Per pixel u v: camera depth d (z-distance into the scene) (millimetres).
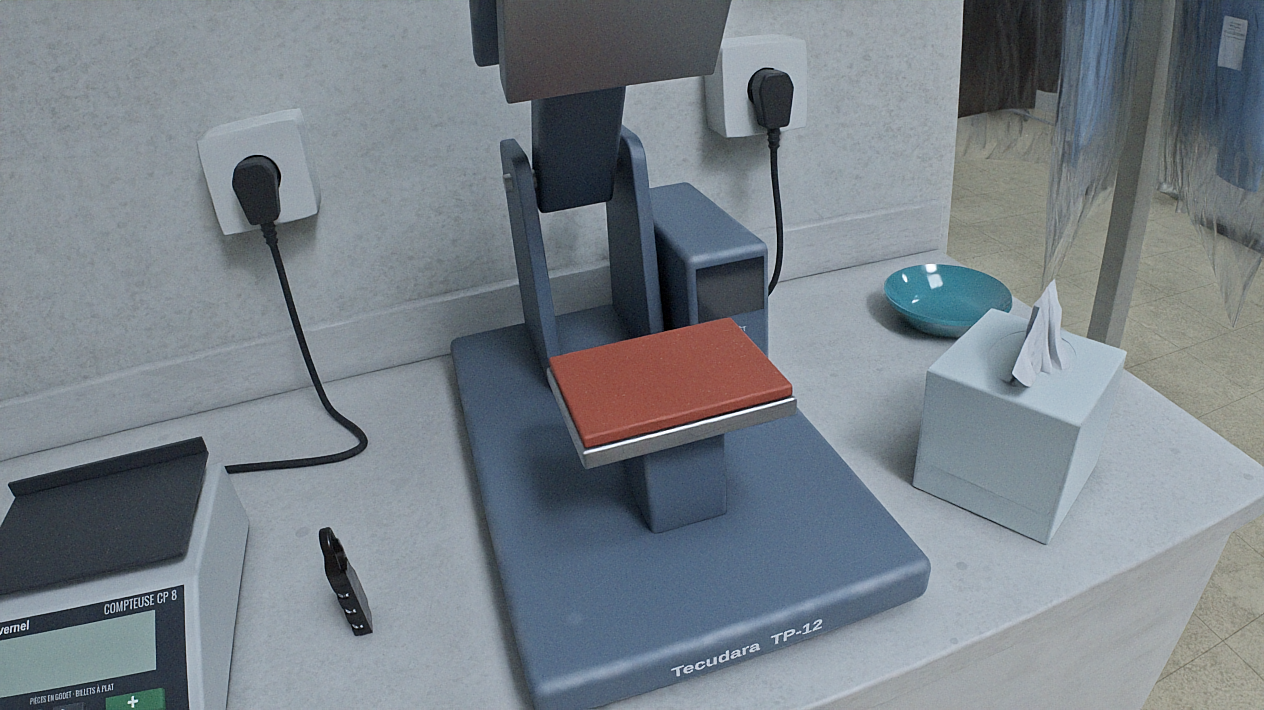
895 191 860
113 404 672
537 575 449
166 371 676
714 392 429
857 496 486
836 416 629
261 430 674
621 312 708
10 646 378
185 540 431
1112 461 545
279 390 725
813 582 427
